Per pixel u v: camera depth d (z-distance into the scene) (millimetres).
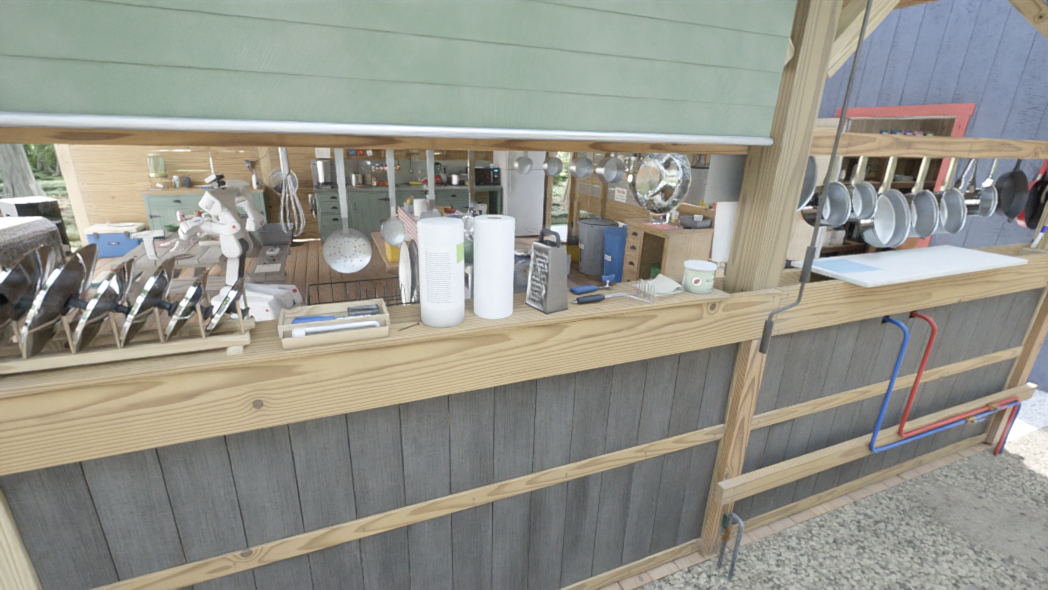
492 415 1458
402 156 7937
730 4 1254
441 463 1441
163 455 1125
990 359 2632
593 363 1482
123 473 1103
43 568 1102
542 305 1446
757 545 2174
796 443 2165
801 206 1927
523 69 1104
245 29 885
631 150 1498
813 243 1377
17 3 763
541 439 1565
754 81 1366
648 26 1187
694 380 1763
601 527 1824
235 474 1206
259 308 3933
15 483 1026
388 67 995
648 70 1227
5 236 3613
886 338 2177
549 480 1622
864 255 2209
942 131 6228
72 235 7193
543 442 1572
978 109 3826
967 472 2704
